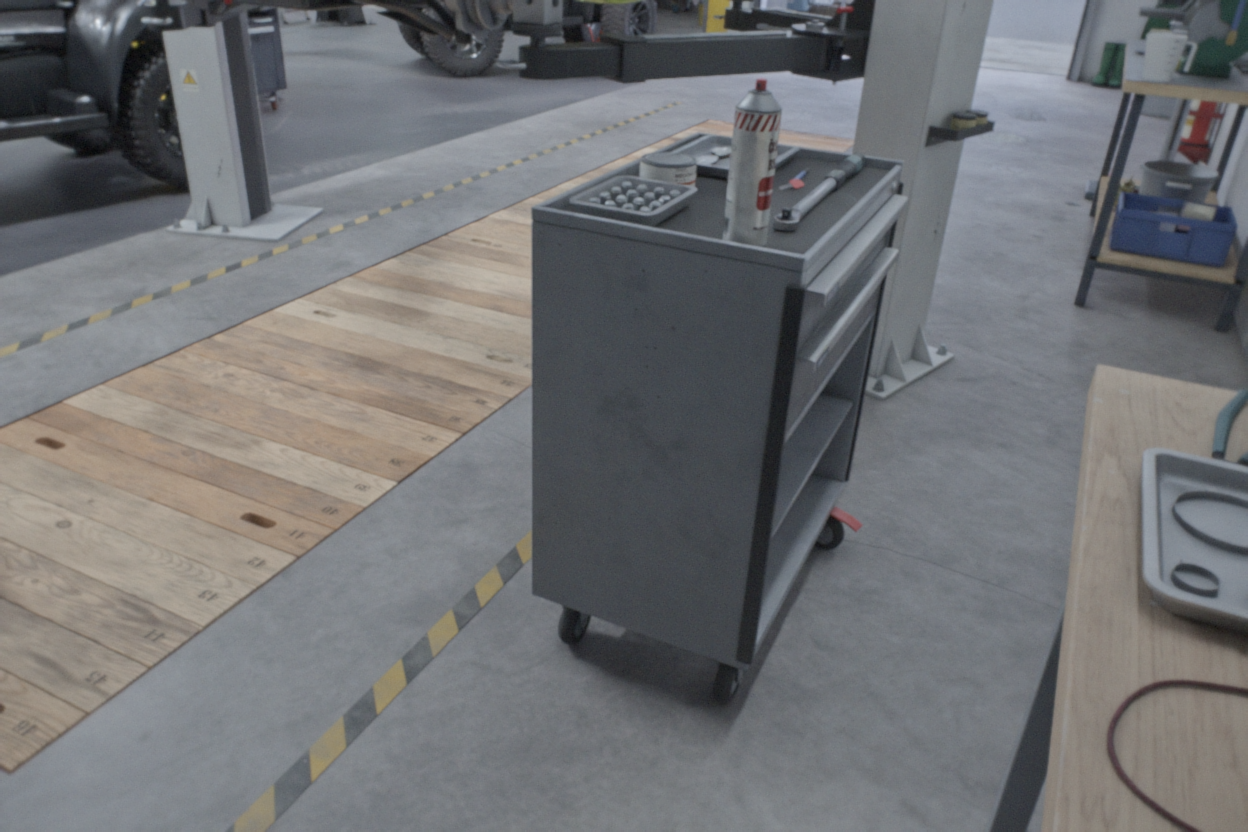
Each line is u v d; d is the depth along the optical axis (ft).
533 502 5.684
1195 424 3.151
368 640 6.231
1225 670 2.099
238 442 8.390
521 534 7.351
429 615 6.474
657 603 5.579
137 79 13.992
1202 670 2.096
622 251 4.711
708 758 5.486
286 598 6.565
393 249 13.156
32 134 13.088
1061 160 20.122
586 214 4.866
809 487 7.152
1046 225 15.660
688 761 5.460
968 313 11.955
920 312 10.214
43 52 14.105
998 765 5.535
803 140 20.794
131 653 6.034
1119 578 2.381
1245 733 1.935
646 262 4.677
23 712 5.573
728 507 5.069
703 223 4.937
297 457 8.211
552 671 6.053
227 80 12.726
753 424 4.790
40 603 6.413
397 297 11.594
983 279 13.130
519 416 9.039
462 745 5.491
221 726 5.537
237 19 12.809
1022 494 8.193
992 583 7.065
